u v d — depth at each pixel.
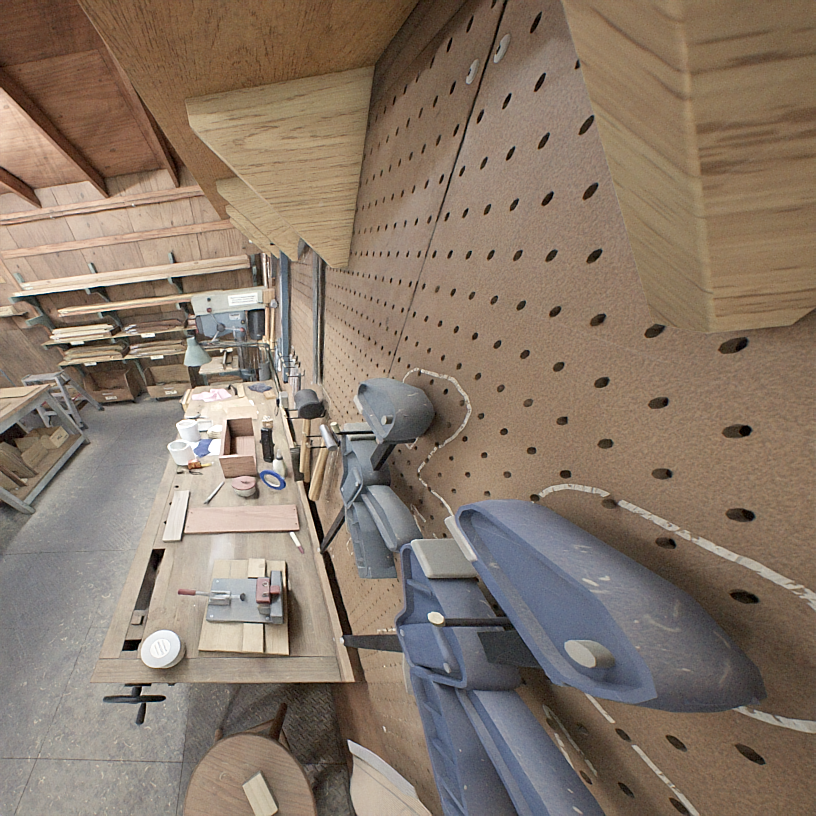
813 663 0.083
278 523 0.996
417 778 0.374
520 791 0.137
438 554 0.194
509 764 0.143
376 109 0.292
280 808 0.649
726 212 0.061
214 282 3.192
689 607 0.089
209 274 3.130
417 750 0.364
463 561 0.190
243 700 1.252
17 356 3.901
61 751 1.180
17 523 2.318
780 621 0.088
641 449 0.116
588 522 0.138
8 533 2.237
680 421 0.104
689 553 0.106
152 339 3.715
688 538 0.105
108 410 3.986
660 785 0.122
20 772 1.142
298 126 0.316
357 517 0.320
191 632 0.751
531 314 0.155
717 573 0.099
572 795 0.121
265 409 1.753
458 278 0.205
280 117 0.311
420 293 0.252
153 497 2.403
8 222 2.738
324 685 1.265
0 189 2.543
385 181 0.290
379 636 0.307
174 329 3.266
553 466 0.152
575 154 0.127
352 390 0.467
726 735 0.101
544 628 0.118
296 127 0.316
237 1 0.193
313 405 0.627
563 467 0.147
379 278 0.327
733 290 0.073
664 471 0.113
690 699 0.079
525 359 0.161
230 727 1.185
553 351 0.146
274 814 0.643
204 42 0.226
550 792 0.123
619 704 0.133
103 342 3.746
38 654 1.493
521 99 0.148
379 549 0.302
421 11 0.213
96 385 4.159
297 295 0.877
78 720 1.256
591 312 0.128
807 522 0.082
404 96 0.244
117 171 2.460
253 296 1.951
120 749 1.166
